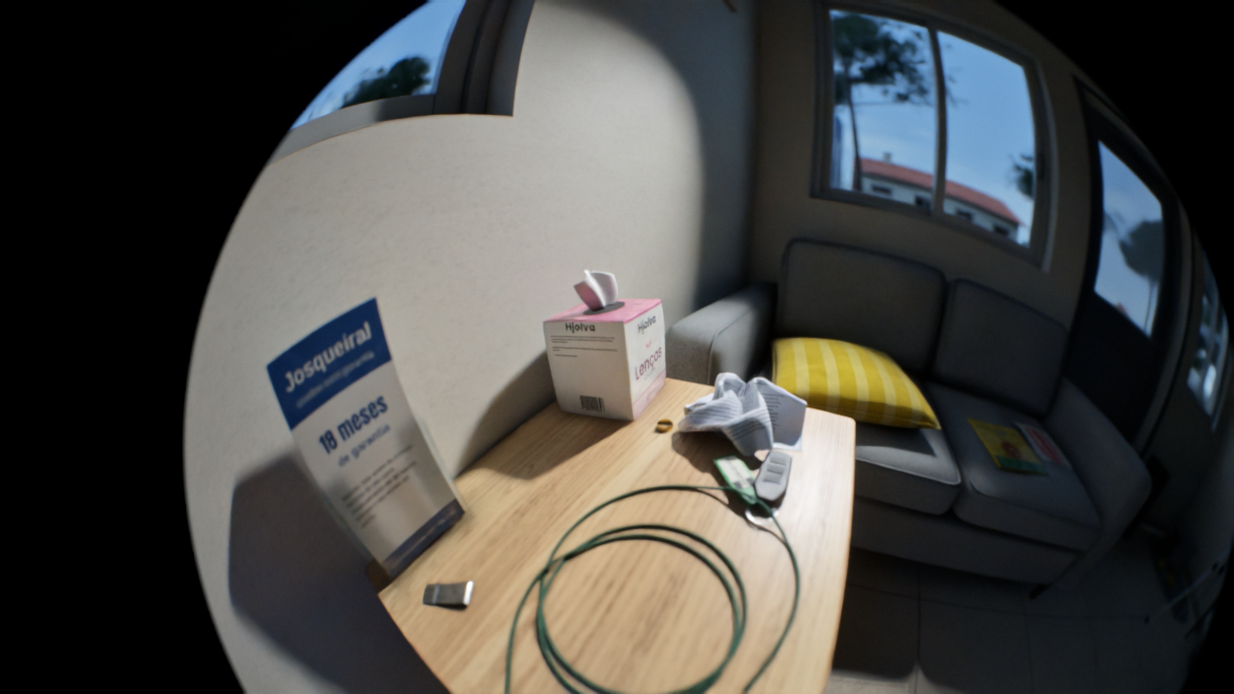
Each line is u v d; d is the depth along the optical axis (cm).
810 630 19.1
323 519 13.3
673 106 39.5
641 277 53.9
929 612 69.7
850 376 59.7
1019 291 75.2
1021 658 50.3
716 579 22.4
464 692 12.8
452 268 21.9
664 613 20.0
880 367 63.1
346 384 11.9
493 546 22.8
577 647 17.4
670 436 36.3
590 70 20.8
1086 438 51.6
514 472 30.3
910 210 85.7
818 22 38.8
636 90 29.9
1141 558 54.9
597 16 12.8
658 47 26.0
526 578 21.0
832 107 70.1
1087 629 46.4
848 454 34.7
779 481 29.0
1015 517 47.8
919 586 76.9
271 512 7.3
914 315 79.2
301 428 8.8
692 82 39.5
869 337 87.0
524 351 35.2
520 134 20.1
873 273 77.9
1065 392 64.1
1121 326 55.9
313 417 9.7
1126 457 33.8
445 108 12.4
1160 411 45.8
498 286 28.2
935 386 87.6
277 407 7.9
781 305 95.0
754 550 24.6
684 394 44.2
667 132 42.3
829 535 25.7
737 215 87.9
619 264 47.0
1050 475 49.9
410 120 8.0
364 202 9.5
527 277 31.6
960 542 60.2
